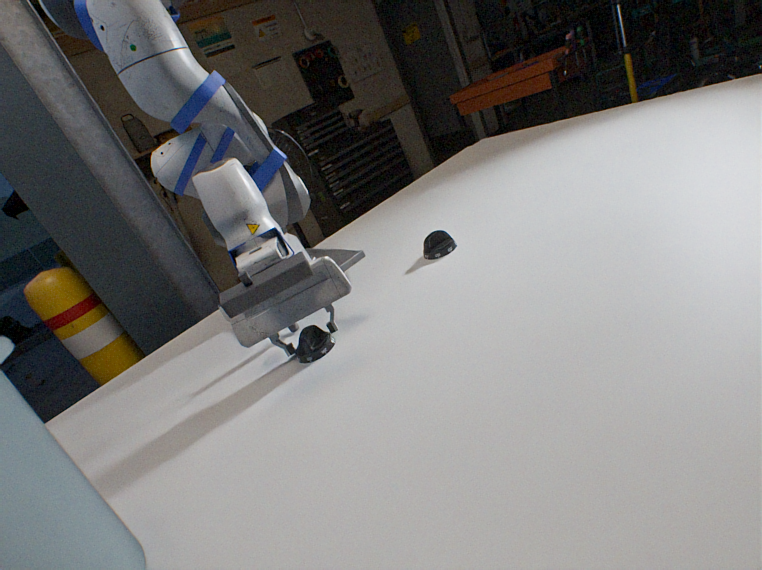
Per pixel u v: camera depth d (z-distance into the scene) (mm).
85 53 2884
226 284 3608
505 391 444
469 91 2806
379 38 4268
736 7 5158
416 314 665
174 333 1433
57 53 1221
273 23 3623
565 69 2417
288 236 1011
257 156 712
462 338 558
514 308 568
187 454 591
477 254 762
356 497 405
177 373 865
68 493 364
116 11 557
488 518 333
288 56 3733
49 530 333
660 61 3522
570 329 485
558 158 1045
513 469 362
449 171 1404
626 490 308
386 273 863
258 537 412
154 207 1431
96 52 2920
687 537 267
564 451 356
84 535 362
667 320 435
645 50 6597
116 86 3009
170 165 853
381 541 354
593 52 6500
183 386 797
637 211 655
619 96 3114
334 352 669
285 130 3520
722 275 457
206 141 865
